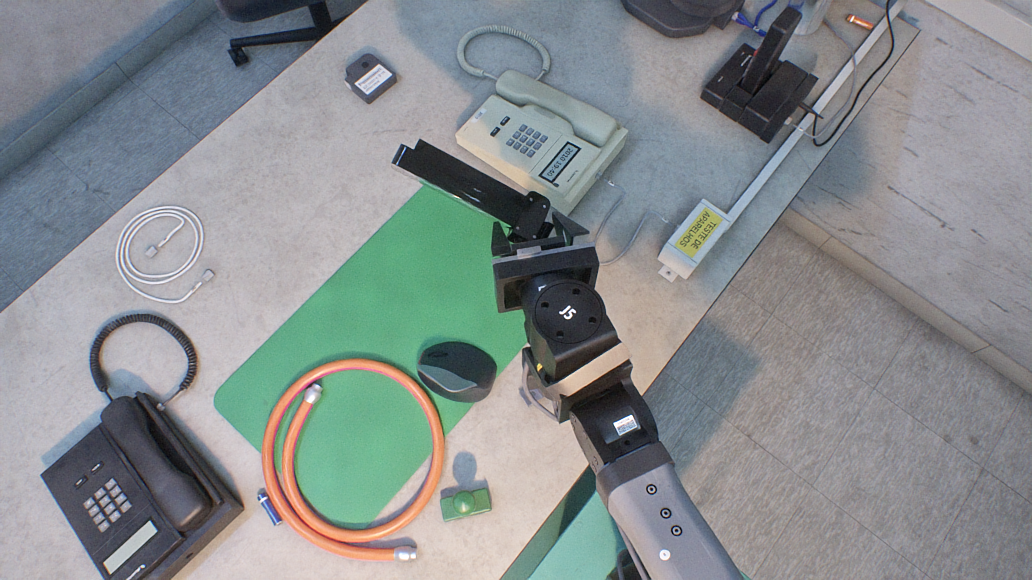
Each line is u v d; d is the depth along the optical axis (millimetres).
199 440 855
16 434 855
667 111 1049
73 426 860
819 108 1041
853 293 1731
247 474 840
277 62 1988
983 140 1233
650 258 955
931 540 1508
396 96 1055
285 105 1047
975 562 1490
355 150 1017
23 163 1853
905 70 1237
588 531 836
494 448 855
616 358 538
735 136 1033
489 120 1003
